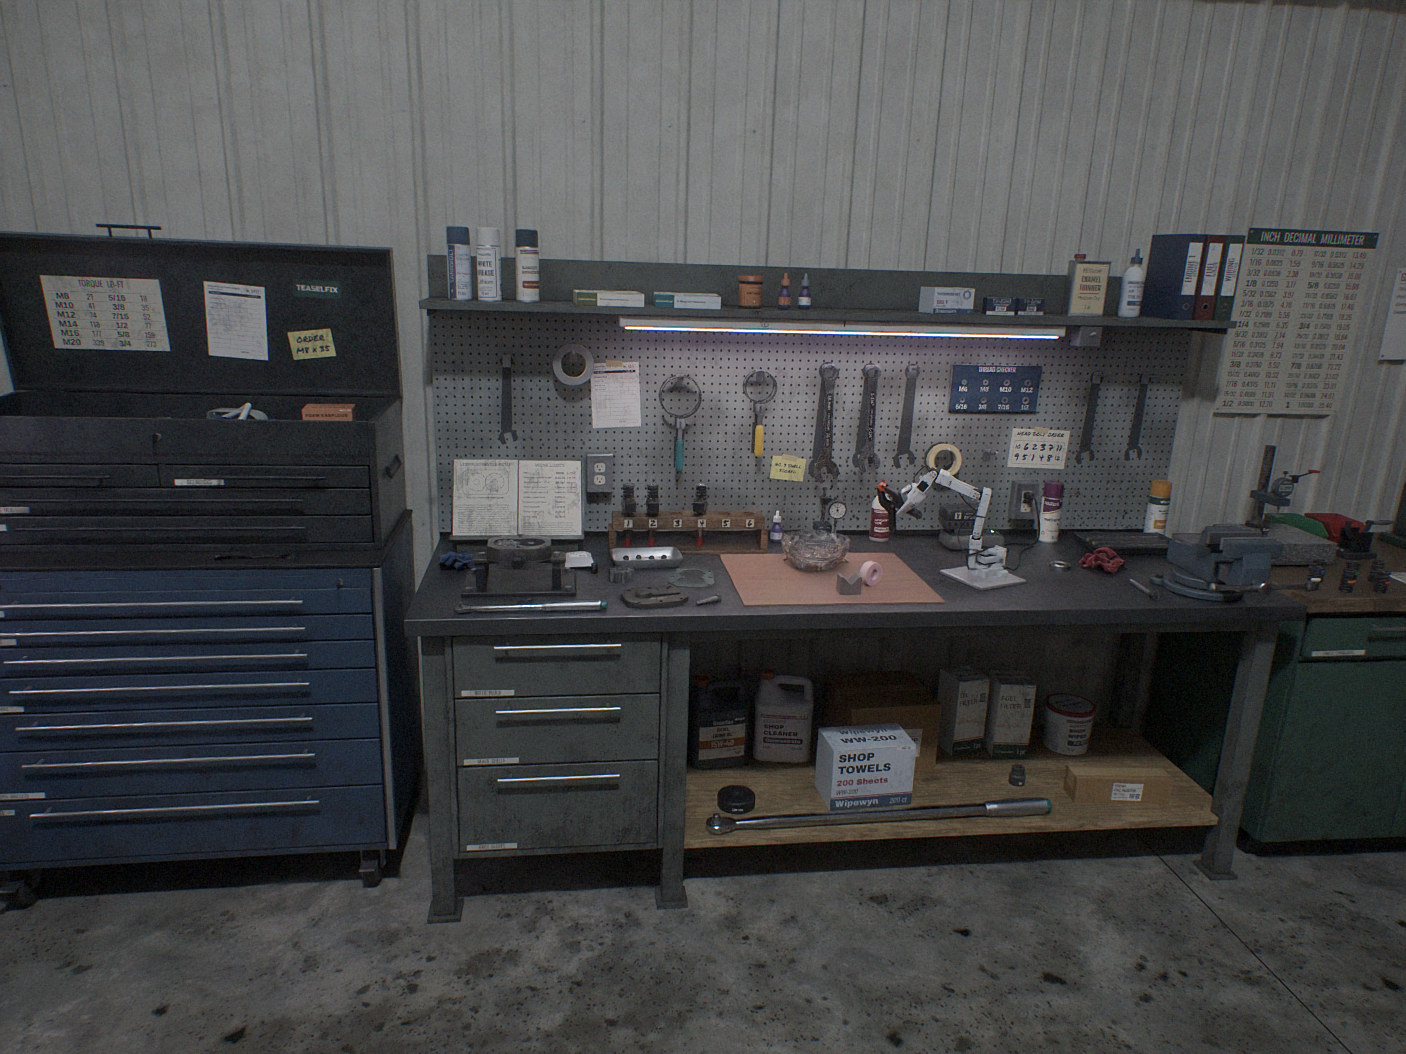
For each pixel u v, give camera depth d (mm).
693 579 2830
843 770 2959
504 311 2977
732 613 2573
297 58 2772
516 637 2533
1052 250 3202
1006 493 3359
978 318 2959
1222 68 3120
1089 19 3026
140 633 2497
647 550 3013
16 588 2464
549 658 2560
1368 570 3142
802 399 3174
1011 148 3081
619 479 3166
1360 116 3221
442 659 2546
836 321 2920
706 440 3169
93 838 2666
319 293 2882
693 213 3025
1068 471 3367
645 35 2872
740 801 2957
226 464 2572
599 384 3073
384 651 2631
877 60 2974
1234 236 3006
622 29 2856
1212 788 3321
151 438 2518
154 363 2897
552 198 2959
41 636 2501
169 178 2808
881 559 3067
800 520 3287
